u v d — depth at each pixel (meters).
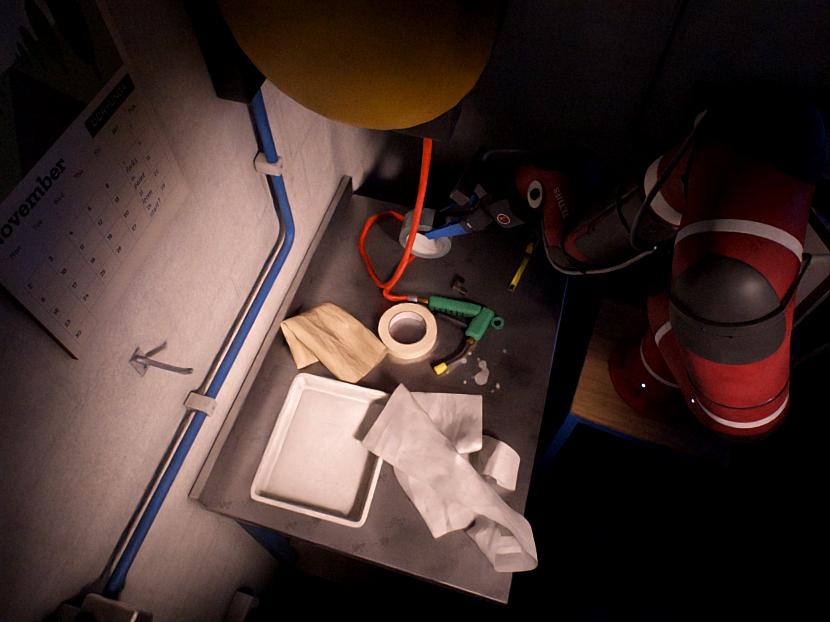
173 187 0.739
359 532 1.038
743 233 0.503
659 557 1.858
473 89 1.990
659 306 0.918
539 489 1.969
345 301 1.293
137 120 0.644
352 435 1.129
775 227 0.502
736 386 0.621
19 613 0.668
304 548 1.663
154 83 0.672
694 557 1.858
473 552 1.021
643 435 1.162
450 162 2.291
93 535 0.772
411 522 1.047
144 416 0.821
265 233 1.062
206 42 0.725
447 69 0.629
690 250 0.531
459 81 0.648
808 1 1.492
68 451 0.682
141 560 0.912
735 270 0.495
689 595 1.801
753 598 1.797
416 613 1.774
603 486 1.975
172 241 0.783
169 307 0.815
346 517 1.049
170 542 0.994
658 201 0.677
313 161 1.203
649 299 0.950
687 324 0.555
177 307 0.835
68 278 0.601
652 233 0.724
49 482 0.664
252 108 0.905
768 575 1.831
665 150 1.948
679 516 1.924
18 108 0.497
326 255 1.359
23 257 0.540
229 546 1.274
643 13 1.631
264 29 0.654
